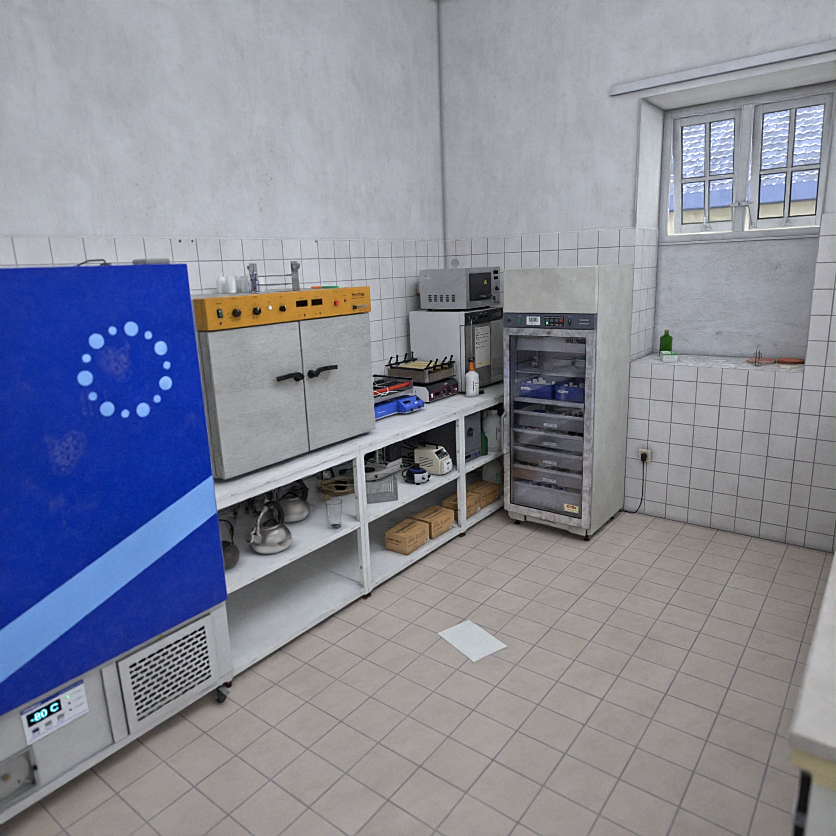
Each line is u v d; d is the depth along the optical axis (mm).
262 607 3359
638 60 3954
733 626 3144
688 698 2646
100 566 2189
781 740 2398
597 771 2288
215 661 2656
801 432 3824
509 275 4012
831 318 3609
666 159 4431
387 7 4300
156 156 3129
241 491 2757
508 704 2655
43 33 2674
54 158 2764
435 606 3444
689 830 2038
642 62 3943
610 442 4191
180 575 2450
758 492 4048
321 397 3195
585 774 2277
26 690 2040
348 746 2459
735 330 4386
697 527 4307
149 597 2354
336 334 3228
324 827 2105
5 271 1855
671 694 2674
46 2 2669
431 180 4907
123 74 2956
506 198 4712
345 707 2678
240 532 3348
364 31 4155
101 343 2102
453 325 4476
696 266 4454
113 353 2139
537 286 3908
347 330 3289
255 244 3652
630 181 4138
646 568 3766
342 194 4168
